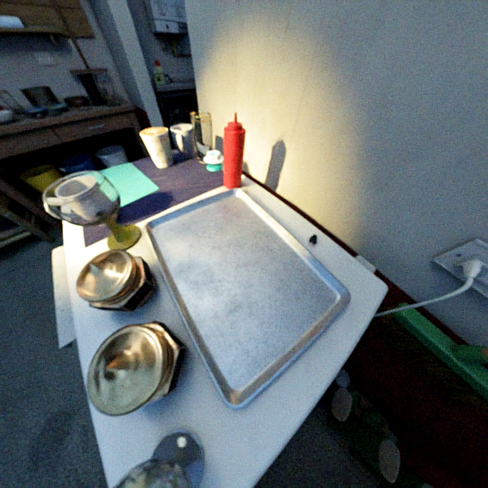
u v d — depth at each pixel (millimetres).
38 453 590
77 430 650
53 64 978
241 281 283
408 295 339
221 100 492
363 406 707
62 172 1439
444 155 196
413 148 219
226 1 300
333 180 357
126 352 136
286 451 661
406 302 351
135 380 128
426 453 557
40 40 878
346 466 631
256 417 176
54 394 718
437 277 276
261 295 270
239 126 308
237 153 351
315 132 327
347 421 585
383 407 657
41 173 1219
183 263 298
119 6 744
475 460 381
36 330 885
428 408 441
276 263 309
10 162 1120
